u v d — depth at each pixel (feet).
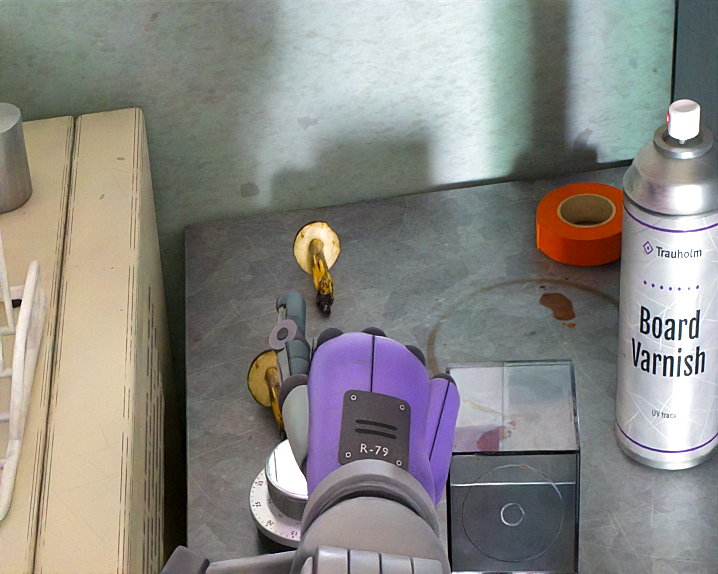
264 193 4.422
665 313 3.267
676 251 3.196
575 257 4.001
